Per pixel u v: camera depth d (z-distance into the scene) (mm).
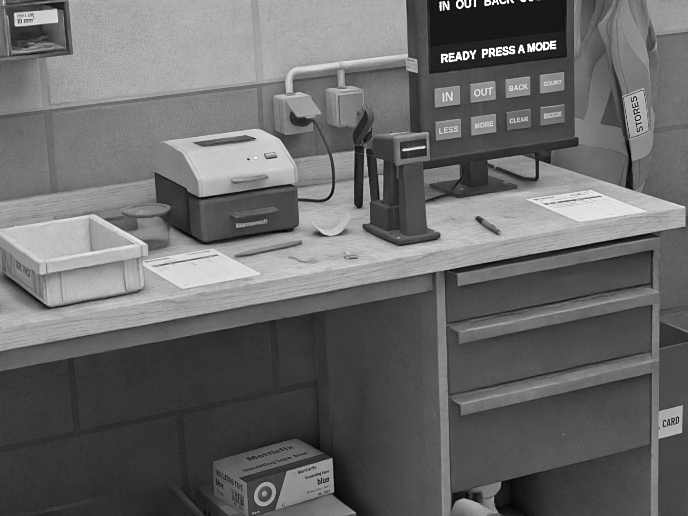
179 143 3134
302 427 3639
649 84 3663
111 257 2727
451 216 3187
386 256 2931
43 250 2927
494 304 3084
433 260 2956
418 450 3195
